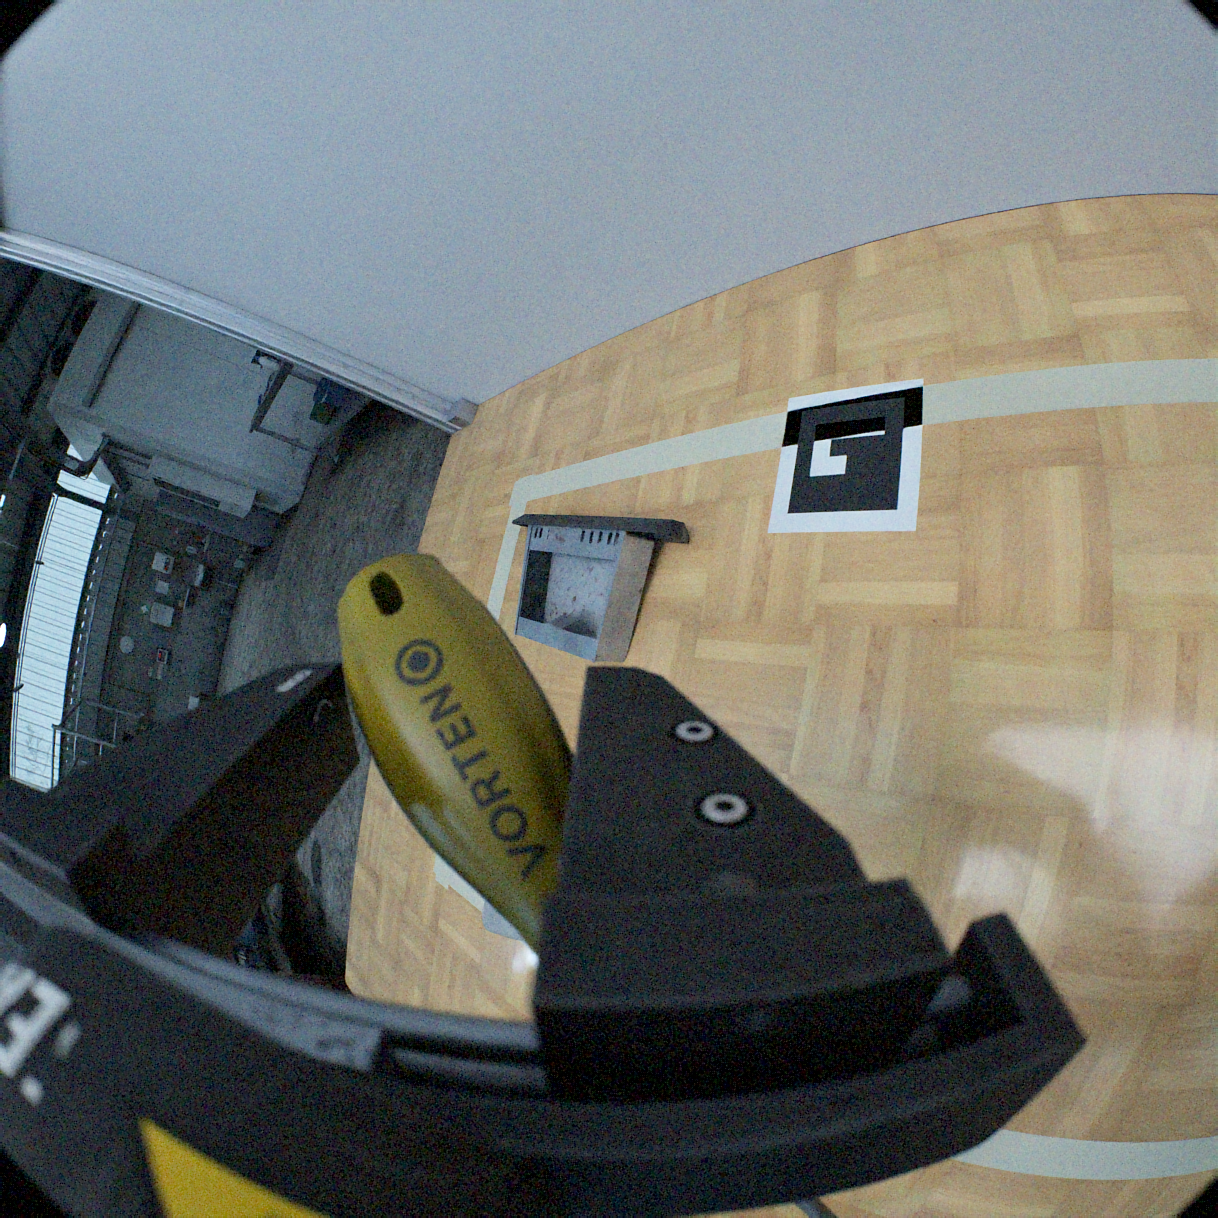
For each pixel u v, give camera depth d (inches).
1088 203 8.29
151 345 172.17
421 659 4.11
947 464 10.77
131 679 313.38
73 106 5.74
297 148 11.79
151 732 3.18
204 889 2.43
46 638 268.48
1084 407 8.53
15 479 212.59
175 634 339.30
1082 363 8.61
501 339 22.69
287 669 4.45
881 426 12.16
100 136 8.01
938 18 5.53
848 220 12.85
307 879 112.91
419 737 3.88
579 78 9.79
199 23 5.42
